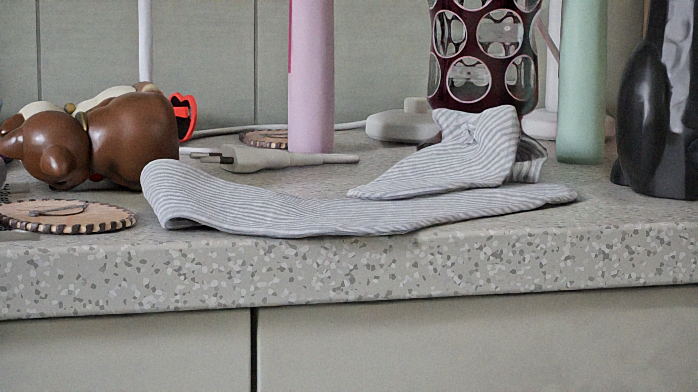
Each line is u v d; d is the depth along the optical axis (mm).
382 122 935
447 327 648
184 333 618
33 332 601
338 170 811
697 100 707
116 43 975
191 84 992
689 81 708
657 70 715
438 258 629
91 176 740
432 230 631
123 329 611
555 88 960
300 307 630
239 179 775
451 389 654
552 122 943
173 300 602
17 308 586
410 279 627
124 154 709
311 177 784
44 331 602
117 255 593
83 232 614
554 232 641
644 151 718
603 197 724
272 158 802
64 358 606
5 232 617
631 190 748
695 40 707
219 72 996
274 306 628
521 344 659
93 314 595
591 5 828
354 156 835
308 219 632
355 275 621
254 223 620
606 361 672
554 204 702
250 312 625
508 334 657
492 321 653
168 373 619
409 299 643
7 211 646
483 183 707
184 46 987
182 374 621
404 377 647
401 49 1026
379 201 683
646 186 730
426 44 1030
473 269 634
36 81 965
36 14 958
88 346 608
